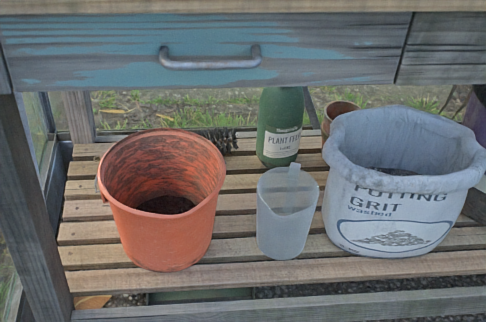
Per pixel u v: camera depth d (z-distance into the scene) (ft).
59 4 1.746
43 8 1.750
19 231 2.542
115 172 3.367
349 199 3.228
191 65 1.923
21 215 2.472
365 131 3.494
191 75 2.092
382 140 3.592
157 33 1.959
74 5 1.753
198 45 2.007
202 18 1.936
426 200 3.130
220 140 4.138
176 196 3.762
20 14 1.862
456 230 3.761
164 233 3.094
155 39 1.974
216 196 3.210
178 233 3.123
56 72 2.028
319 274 3.453
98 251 3.506
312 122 4.921
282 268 3.473
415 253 3.501
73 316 3.236
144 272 3.407
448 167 3.537
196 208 2.979
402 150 3.648
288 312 3.385
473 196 3.652
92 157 4.148
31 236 2.573
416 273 3.502
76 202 3.794
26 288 2.840
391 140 3.599
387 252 3.454
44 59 1.986
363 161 3.699
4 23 1.878
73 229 3.624
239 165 4.127
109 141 4.350
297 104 3.726
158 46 1.995
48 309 2.985
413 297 3.431
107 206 3.780
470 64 2.182
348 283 4.347
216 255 3.523
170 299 4.167
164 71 2.069
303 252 3.572
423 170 3.684
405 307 3.476
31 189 2.505
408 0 1.854
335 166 3.137
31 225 2.523
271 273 3.442
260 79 2.135
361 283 4.352
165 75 2.081
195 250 3.353
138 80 2.085
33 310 2.978
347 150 3.581
